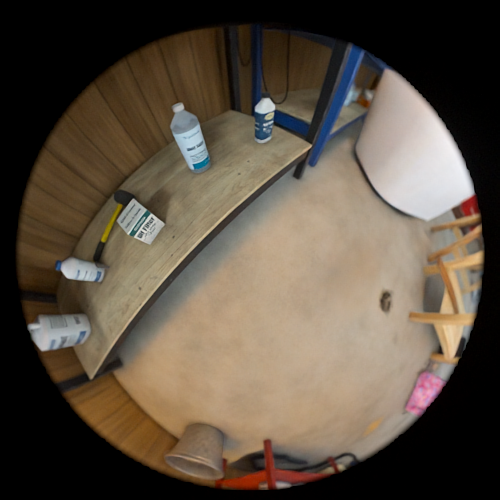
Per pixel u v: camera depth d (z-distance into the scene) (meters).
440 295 0.525
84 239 0.402
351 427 0.363
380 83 0.232
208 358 0.521
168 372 0.497
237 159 0.458
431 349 0.426
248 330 0.552
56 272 0.345
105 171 0.378
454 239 0.639
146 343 0.529
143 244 0.387
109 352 0.327
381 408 0.372
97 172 0.347
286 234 0.647
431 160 0.234
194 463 0.208
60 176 0.201
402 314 0.530
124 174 0.468
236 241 0.642
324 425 0.397
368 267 0.603
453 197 0.276
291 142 0.485
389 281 0.581
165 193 0.430
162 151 0.493
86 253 0.385
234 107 0.545
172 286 0.597
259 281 0.600
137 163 0.486
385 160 0.487
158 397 0.453
